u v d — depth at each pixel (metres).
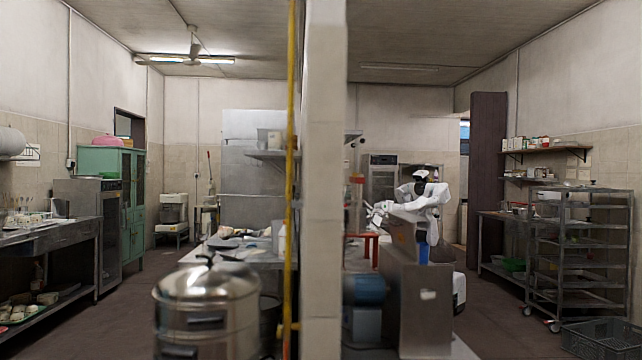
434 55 5.144
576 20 3.770
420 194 3.292
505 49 4.845
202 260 1.853
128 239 4.272
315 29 1.101
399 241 1.648
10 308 2.732
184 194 6.285
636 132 3.073
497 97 4.960
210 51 5.157
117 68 4.849
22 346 2.651
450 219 6.945
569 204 3.151
